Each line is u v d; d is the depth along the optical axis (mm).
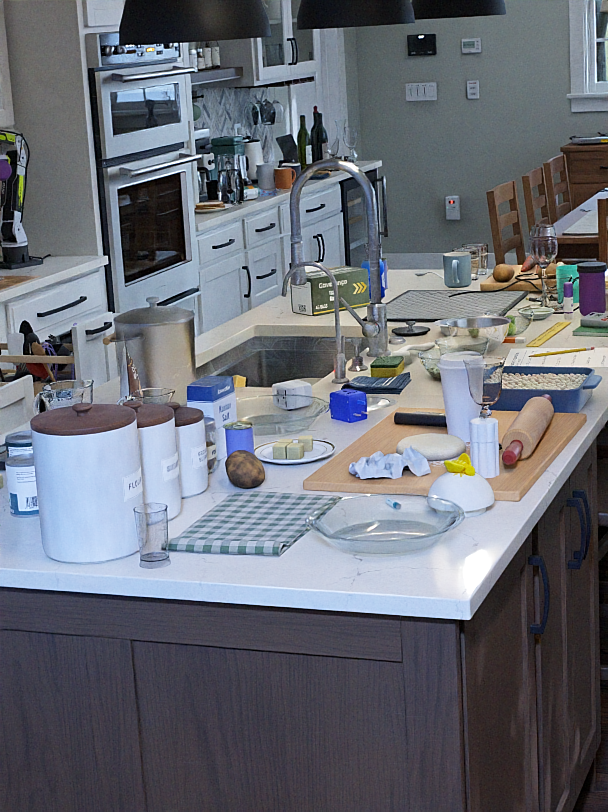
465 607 2392
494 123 10686
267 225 7715
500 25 10522
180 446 2943
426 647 2461
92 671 2674
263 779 2623
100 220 6164
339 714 2548
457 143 10800
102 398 3807
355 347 3931
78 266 5924
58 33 5995
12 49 6073
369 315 4066
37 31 6022
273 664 2566
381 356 3927
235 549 2643
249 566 2589
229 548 2647
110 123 6112
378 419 3462
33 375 5297
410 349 3999
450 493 2757
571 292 4394
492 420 2920
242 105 9031
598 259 7358
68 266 5921
